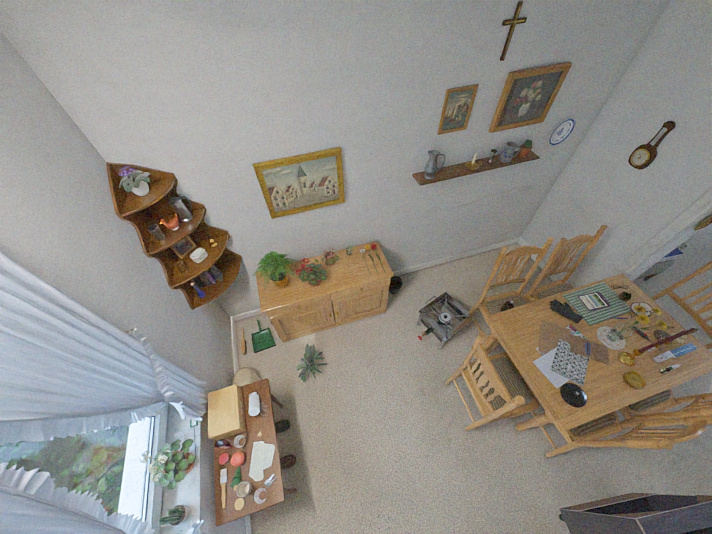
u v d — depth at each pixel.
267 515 2.213
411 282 3.471
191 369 1.959
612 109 2.391
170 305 1.914
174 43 1.346
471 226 3.223
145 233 1.814
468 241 3.445
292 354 2.975
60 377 0.971
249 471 1.828
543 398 1.947
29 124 1.175
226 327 2.925
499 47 1.808
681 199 2.124
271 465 1.844
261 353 2.991
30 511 0.723
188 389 1.783
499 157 2.469
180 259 2.120
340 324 3.138
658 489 2.239
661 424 1.835
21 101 1.167
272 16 1.377
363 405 2.663
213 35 1.365
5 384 0.802
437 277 3.505
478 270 3.550
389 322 3.162
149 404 1.361
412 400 2.677
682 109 1.994
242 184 1.997
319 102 1.738
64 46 1.249
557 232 3.201
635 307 1.934
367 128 1.958
